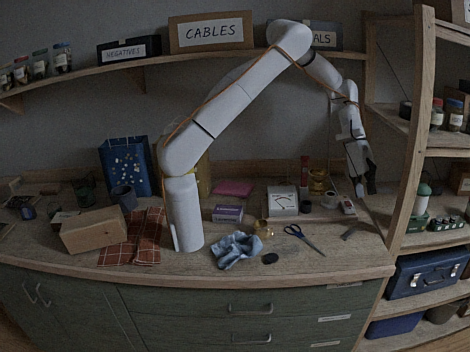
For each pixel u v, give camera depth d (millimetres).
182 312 847
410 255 1045
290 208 940
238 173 1243
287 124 1158
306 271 745
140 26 991
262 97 1113
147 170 1112
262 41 1012
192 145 694
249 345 926
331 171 1220
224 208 976
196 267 784
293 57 682
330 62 873
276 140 1191
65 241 793
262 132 1178
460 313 1229
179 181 775
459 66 963
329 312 828
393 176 1238
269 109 1133
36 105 1139
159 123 1175
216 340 916
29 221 992
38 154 1258
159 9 959
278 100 1115
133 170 1082
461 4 530
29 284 871
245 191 1122
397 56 990
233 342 861
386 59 979
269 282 736
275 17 965
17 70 911
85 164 1274
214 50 862
